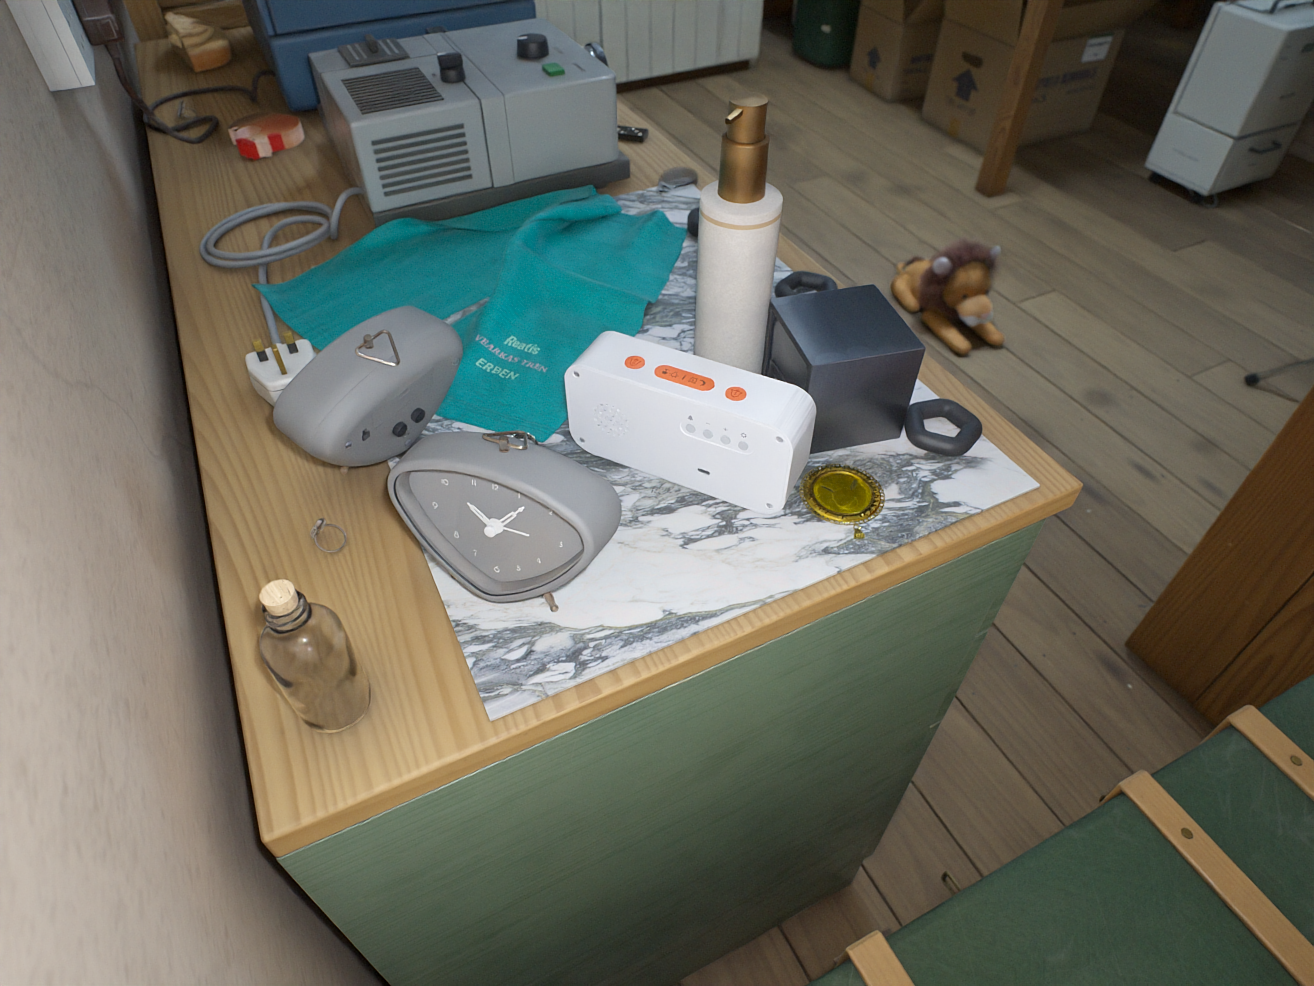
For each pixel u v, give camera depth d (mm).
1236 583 1121
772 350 597
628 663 467
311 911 532
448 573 510
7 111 489
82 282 525
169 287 877
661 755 542
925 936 638
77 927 247
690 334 685
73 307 484
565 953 729
